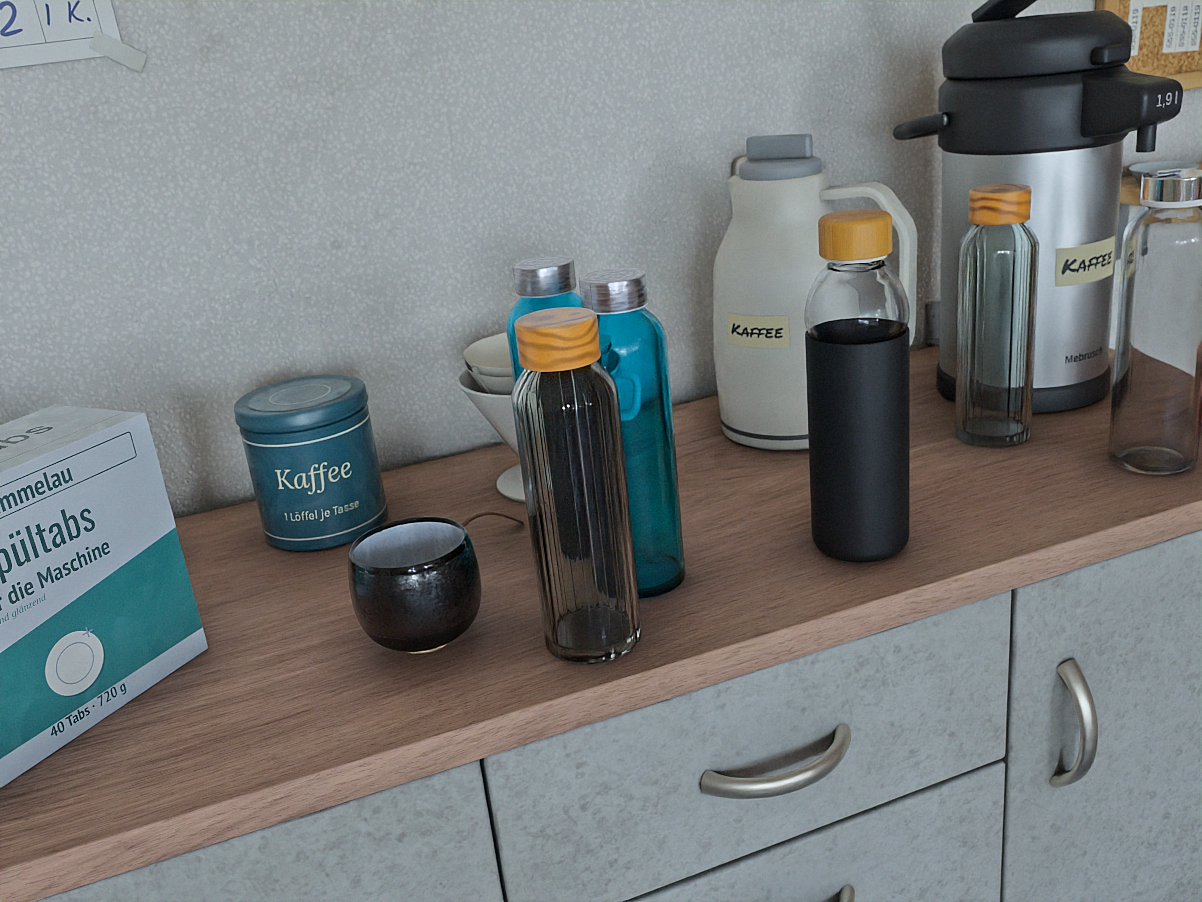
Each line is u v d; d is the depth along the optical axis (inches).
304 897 25.28
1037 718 32.83
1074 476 34.63
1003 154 37.12
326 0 36.29
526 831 27.06
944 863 33.28
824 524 30.58
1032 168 36.90
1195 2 48.96
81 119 34.73
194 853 23.91
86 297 36.35
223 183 36.83
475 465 40.77
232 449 39.65
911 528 32.37
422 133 38.73
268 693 27.40
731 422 39.87
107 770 25.01
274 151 37.12
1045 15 36.94
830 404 29.02
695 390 46.03
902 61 44.91
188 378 38.33
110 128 35.10
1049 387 39.54
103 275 36.33
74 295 36.19
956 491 34.46
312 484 34.18
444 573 27.06
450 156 39.34
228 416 39.24
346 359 40.18
